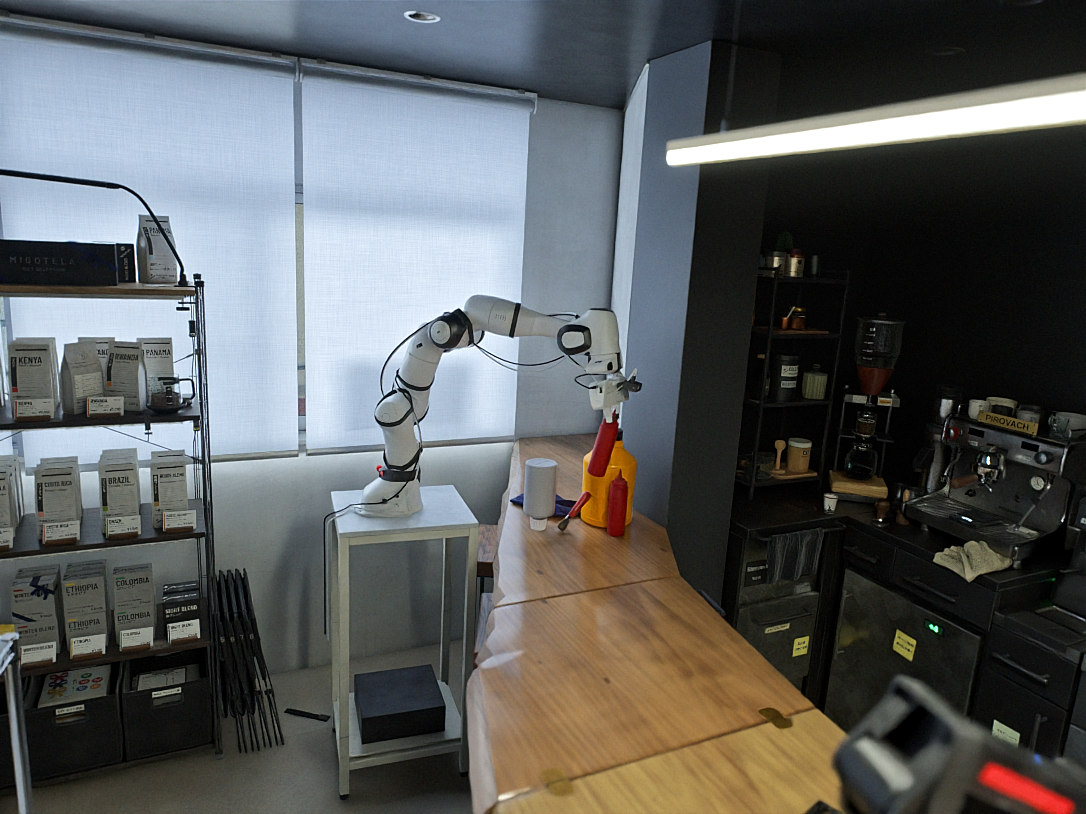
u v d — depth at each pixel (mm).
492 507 3413
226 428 2778
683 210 2255
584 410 3516
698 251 2235
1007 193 2692
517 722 1391
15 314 2424
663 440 2400
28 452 2521
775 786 1262
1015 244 2674
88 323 2517
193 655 2832
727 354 2365
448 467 3276
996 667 2177
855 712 2652
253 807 2409
